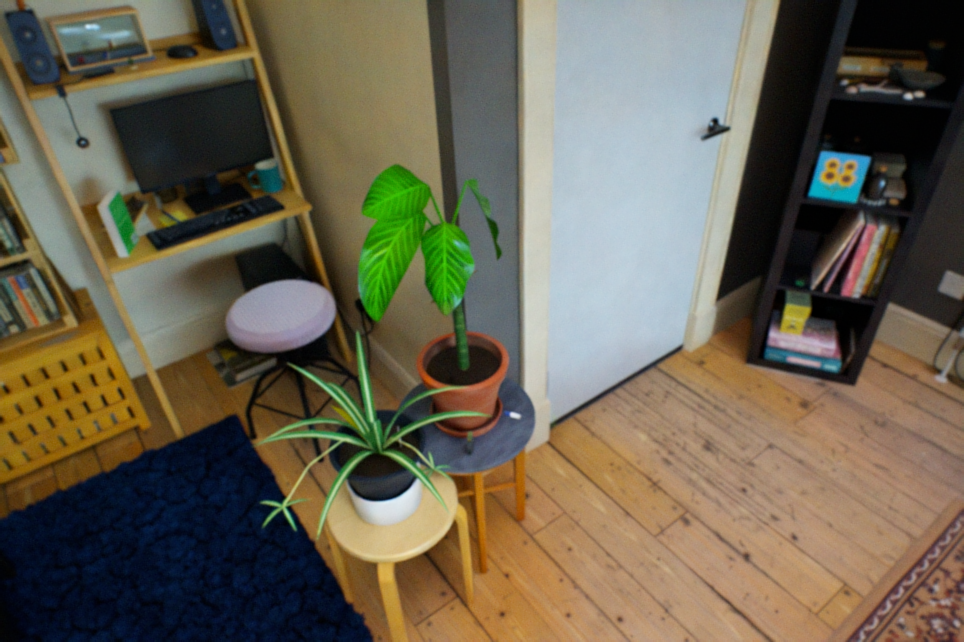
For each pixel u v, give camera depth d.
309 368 2.691
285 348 2.015
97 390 2.260
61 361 2.449
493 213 1.685
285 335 2.004
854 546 1.937
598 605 1.816
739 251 2.598
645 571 1.896
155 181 2.201
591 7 1.569
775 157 2.424
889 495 2.080
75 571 1.938
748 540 1.966
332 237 2.478
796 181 2.136
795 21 2.097
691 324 2.618
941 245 2.390
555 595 1.845
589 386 2.390
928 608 1.768
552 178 1.730
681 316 2.566
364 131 1.878
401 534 1.501
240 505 2.106
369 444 1.477
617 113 1.799
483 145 1.561
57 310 2.210
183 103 2.141
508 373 2.047
